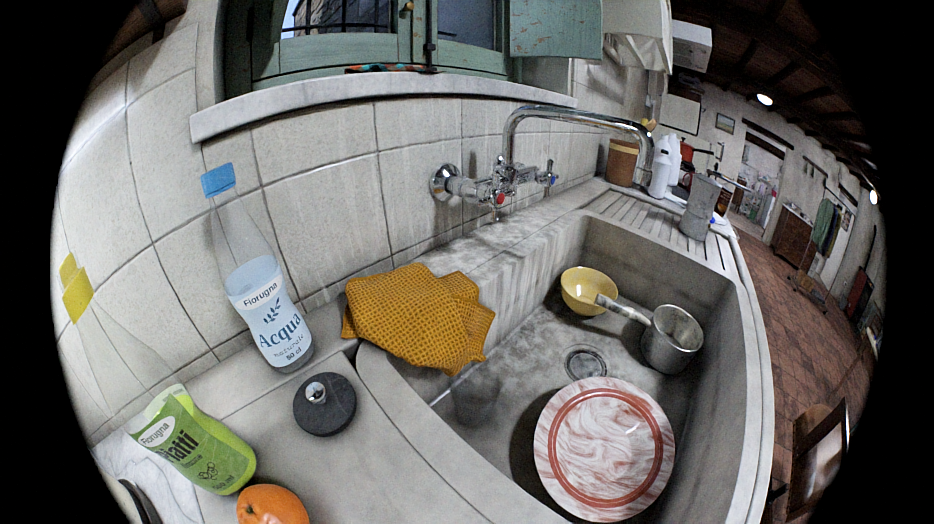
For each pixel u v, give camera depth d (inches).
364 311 10.79
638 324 19.91
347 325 11.11
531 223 20.59
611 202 26.88
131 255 3.77
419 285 12.42
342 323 11.45
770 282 66.53
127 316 3.71
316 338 10.54
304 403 7.38
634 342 18.29
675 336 17.74
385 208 13.44
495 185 12.83
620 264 21.98
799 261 70.66
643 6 13.16
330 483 5.52
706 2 21.79
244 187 7.61
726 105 93.57
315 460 6.06
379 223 13.53
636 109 45.93
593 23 14.96
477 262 15.84
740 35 27.01
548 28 17.65
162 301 5.50
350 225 12.27
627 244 20.75
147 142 3.20
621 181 32.04
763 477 2.69
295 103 7.47
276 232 9.45
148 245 4.52
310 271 11.44
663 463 8.87
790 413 20.01
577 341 18.92
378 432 7.31
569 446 11.97
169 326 5.91
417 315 10.81
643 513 7.63
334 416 7.19
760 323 9.64
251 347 9.53
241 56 7.57
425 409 8.18
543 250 18.28
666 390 14.11
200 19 2.49
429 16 14.46
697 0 23.64
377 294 11.62
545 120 21.01
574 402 13.30
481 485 5.99
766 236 101.36
